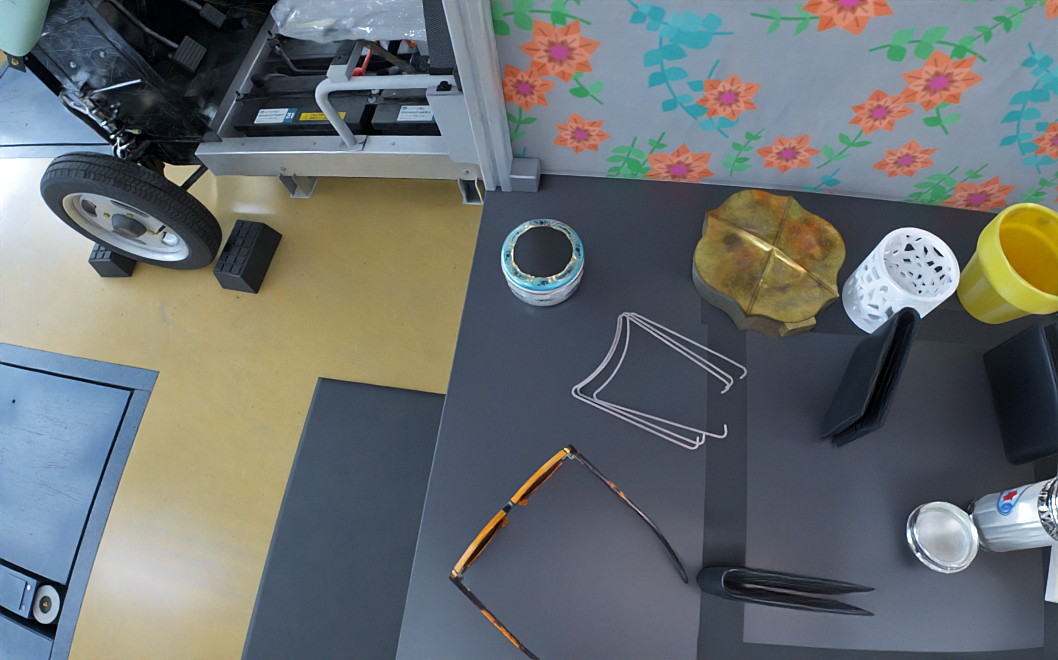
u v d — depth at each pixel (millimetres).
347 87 1068
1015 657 401
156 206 1256
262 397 1423
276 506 1309
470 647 453
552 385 536
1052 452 414
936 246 478
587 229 602
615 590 461
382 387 1397
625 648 443
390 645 1162
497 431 523
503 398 536
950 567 414
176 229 1337
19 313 1611
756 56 451
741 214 547
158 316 1551
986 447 474
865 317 514
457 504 500
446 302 1484
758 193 557
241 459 1363
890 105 469
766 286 514
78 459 1398
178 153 1397
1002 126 459
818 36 421
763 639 435
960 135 482
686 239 586
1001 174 514
